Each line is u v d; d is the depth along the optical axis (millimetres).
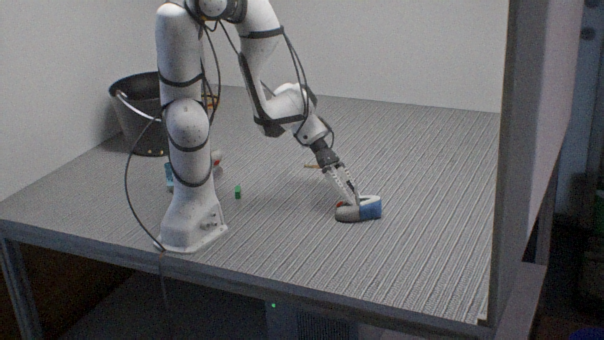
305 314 2310
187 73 1808
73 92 2504
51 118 2426
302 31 2922
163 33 1765
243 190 2248
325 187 2233
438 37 2685
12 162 2298
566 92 2311
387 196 2154
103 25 2594
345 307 1742
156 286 2860
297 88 1957
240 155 2494
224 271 1856
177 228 1928
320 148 2038
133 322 2655
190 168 1913
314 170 2349
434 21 2665
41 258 2619
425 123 2658
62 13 2404
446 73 2731
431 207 2077
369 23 2780
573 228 3524
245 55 1859
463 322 1596
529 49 1402
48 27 2356
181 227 1925
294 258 1873
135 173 2411
